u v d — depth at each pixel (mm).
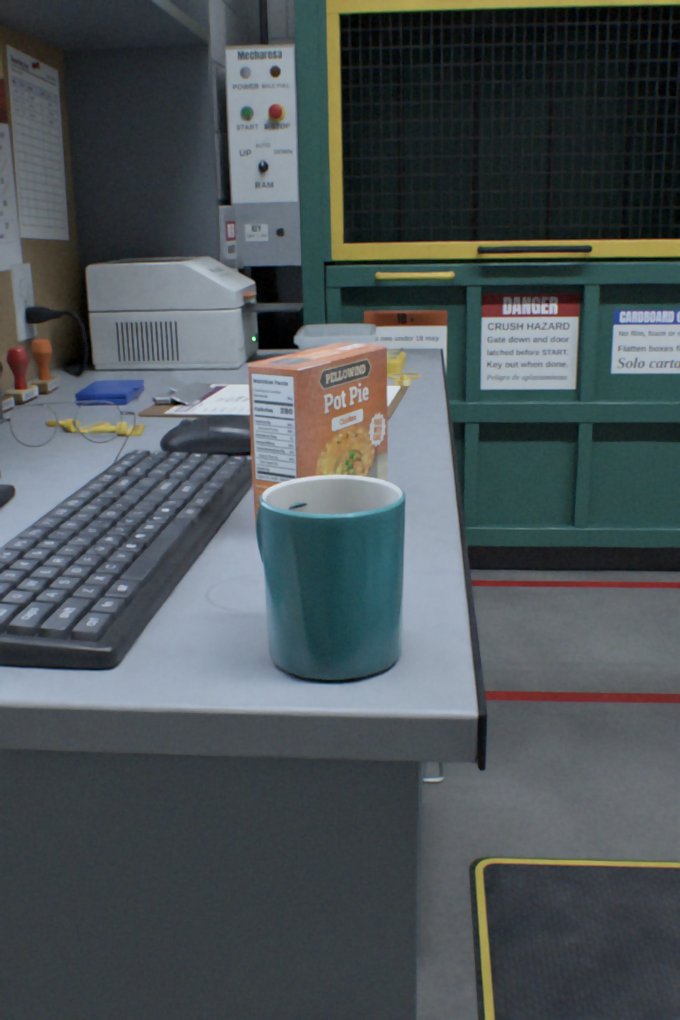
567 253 3022
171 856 556
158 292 1576
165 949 576
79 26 1466
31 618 577
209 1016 587
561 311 3111
